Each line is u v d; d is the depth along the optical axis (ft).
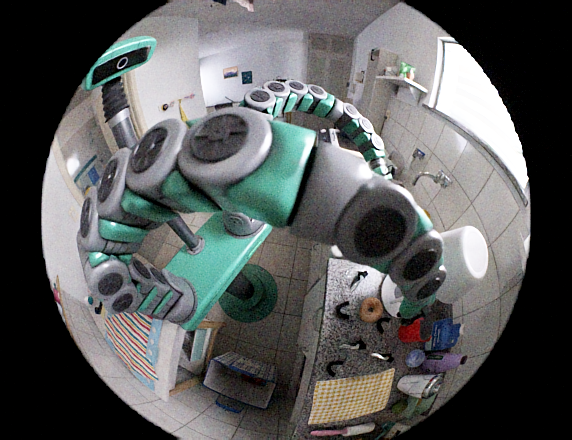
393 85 2.319
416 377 0.436
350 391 0.674
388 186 0.288
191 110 4.577
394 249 0.338
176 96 3.442
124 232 0.361
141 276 0.665
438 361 0.425
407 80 1.347
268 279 4.088
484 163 0.550
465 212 1.013
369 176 0.320
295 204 0.354
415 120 2.019
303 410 0.569
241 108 0.334
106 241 0.297
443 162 1.441
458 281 0.461
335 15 1.893
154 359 0.899
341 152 0.342
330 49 5.585
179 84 3.238
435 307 1.100
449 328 0.601
